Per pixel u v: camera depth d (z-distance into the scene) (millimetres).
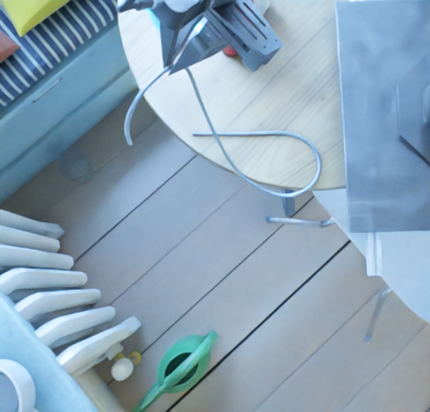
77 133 1544
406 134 800
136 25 861
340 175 825
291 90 846
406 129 801
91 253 1531
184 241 1538
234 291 1517
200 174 1568
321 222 1146
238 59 853
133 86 1567
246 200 1558
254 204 1556
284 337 1498
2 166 1392
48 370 614
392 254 1094
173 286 1518
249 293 1516
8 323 622
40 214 1547
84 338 1350
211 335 1348
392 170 800
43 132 1407
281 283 1521
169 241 1537
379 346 1496
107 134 1585
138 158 1574
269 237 1553
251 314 1507
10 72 1099
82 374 1372
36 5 1034
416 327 1505
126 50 855
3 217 1130
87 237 1538
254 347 1493
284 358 1489
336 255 1541
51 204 1552
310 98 844
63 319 944
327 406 1470
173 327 1500
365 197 793
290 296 1527
